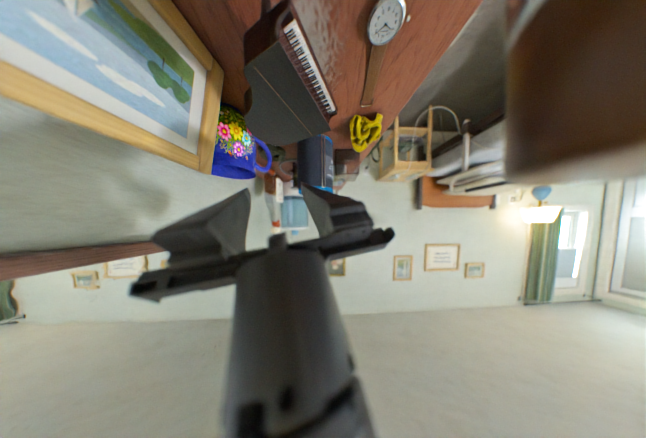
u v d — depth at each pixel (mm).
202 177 362
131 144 133
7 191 130
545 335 1324
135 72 129
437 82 1042
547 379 949
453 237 1712
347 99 254
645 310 1528
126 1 116
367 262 1685
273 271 64
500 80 1020
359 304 1716
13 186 133
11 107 132
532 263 1697
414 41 171
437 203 1575
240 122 263
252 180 653
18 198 135
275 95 158
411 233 1685
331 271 1665
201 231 77
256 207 694
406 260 1697
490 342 1266
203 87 187
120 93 123
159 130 154
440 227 1696
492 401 843
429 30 161
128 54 123
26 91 85
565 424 729
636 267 1591
